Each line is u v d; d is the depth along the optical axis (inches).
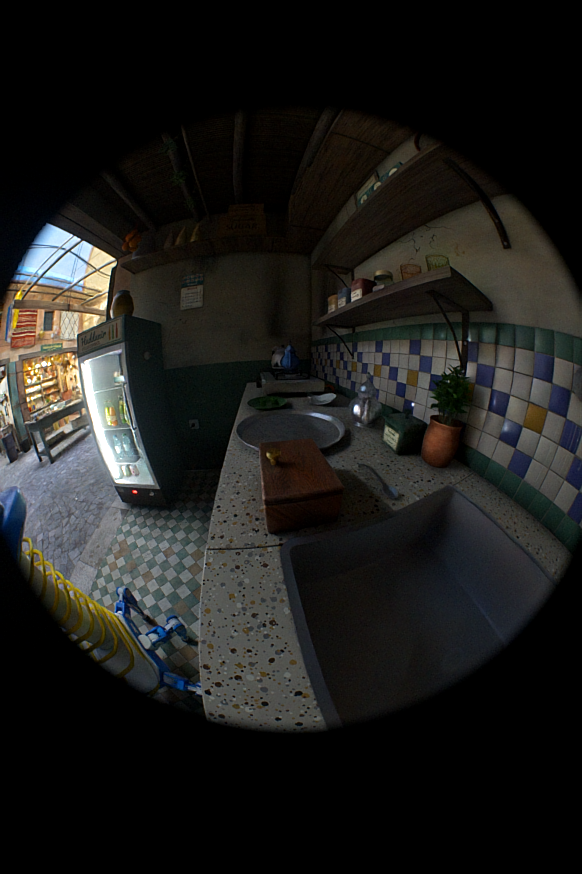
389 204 8.69
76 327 108.83
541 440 4.65
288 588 5.65
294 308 55.43
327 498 8.50
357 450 17.24
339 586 9.79
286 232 37.11
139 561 25.75
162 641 7.71
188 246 34.05
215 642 2.86
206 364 55.82
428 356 16.76
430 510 10.52
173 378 54.58
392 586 8.86
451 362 13.70
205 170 13.42
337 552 9.21
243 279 48.65
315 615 7.67
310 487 8.53
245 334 55.35
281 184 25.22
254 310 53.21
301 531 8.84
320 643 5.53
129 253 31.81
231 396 61.20
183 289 44.78
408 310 15.71
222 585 5.52
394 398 23.80
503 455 8.39
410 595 7.62
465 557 7.31
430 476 12.23
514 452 7.29
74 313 96.71
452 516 9.83
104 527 30.12
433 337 15.44
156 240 33.92
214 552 7.17
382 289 12.88
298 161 15.18
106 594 12.51
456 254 8.51
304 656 2.65
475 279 7.96
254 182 23.21
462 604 4.71
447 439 12.02
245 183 23.07
